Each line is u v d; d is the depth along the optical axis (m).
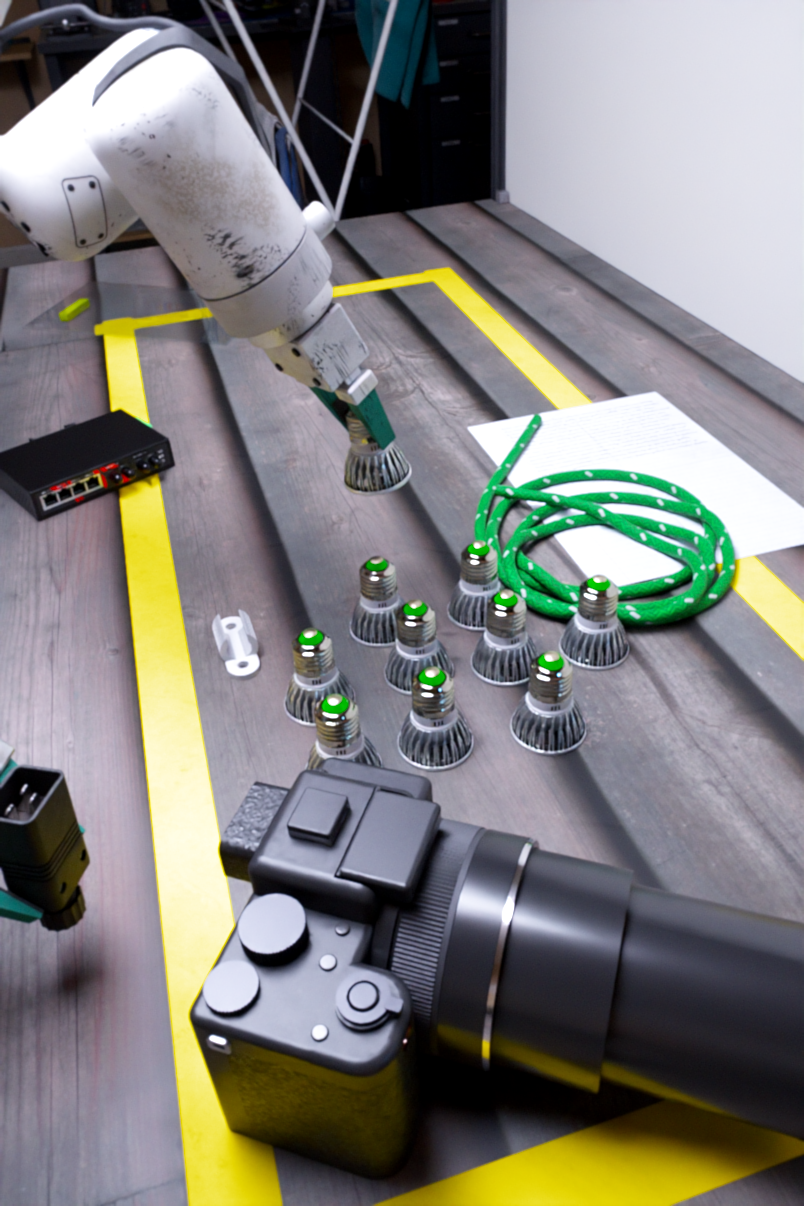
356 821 0.411
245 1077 0.376
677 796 0.553
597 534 0.780
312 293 0.528
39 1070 0.444
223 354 1.145
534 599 0.691
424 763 0.580
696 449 0.885
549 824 0.543
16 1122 0.426
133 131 0.449
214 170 0.469
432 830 0.404
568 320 1.166
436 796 0.564
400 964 0.386
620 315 1.169
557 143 1.401
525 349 1.101
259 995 0.368
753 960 0.368
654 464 0.867
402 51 1.956
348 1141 0.381
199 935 0.497
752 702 0.612
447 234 1.490
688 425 0.924
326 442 0.942
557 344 1.108
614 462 0.874
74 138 0.504
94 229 0.528
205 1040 0.368
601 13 1.206
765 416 0.931
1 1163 0.412
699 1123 0.408
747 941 0.375
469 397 1.006
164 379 1.094
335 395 0.629
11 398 1.076
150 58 0.480
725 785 0.558
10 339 1.230
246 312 0.524
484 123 3.548
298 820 0.403
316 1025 0.356
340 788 0.427
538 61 1.403
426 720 0.570
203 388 1.067
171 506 0.859
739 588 0.710
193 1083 0.435
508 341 1.123
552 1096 0.421
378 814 0.411
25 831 0.411
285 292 0.519
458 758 0.586
